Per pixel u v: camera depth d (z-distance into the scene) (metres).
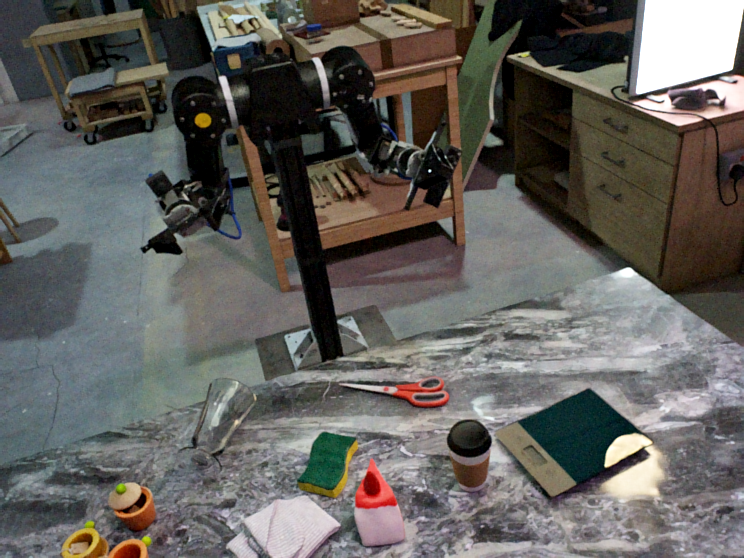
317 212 2.905
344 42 2.484
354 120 1.332
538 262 2.775
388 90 2.511
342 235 2.781
